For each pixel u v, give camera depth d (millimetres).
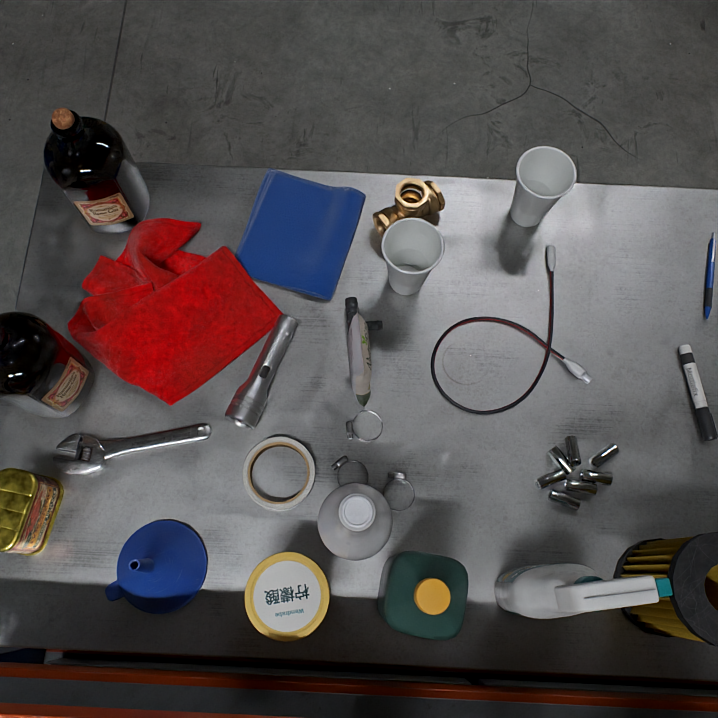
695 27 2200
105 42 2157
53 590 875
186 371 952
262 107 2093
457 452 933
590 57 2161
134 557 840
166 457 927
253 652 857
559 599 654
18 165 2025
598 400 957
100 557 888
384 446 934
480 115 2094
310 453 930
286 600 773
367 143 2060
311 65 2140
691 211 1045
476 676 1081
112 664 1036
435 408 951
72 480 916
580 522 908
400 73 2135
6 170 2019
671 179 2036
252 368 965
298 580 779
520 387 961
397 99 2107
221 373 962
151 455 927
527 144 2065
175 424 940
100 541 894
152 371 951
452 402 948
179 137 2059
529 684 1040
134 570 764
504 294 1002
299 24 2186
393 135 2069
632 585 628
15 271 1925
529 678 1081
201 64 2137
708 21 2207
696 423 949
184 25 2180
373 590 880
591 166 2045
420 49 2163
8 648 1003
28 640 858
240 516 905
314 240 1016
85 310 966
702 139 2077
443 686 859
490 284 1006
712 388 963
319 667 1083
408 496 915
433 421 945
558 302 999
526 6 2217
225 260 983
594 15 2209
